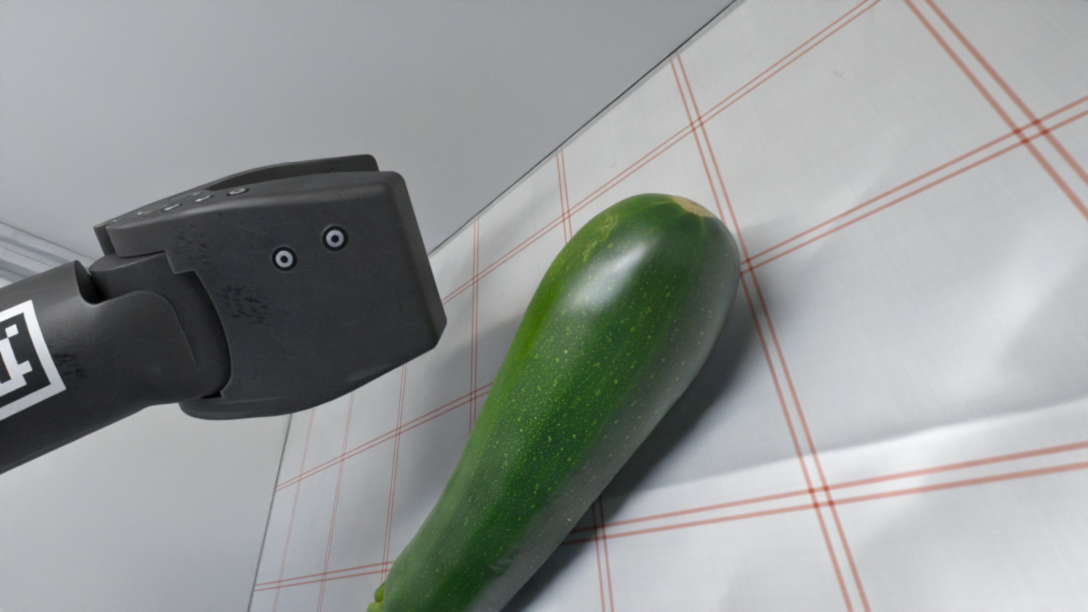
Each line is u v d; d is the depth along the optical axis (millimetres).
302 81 305
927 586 120
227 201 195
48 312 207
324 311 197
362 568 312
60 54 319
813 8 202
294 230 192
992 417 122
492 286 311
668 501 177
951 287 137
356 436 382
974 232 137
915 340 139
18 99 351
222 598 419
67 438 215
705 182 213
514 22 260
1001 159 138
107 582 395
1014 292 127
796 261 172
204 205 198
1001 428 120
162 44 303
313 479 415
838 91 182
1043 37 140
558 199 290
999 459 118
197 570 421
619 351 163
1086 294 117
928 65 161
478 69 282
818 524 141
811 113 187
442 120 309
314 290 196
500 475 188
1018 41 145
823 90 186
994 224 134
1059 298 120
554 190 296
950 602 116
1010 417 119
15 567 377
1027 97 138
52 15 301
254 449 483
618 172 258
